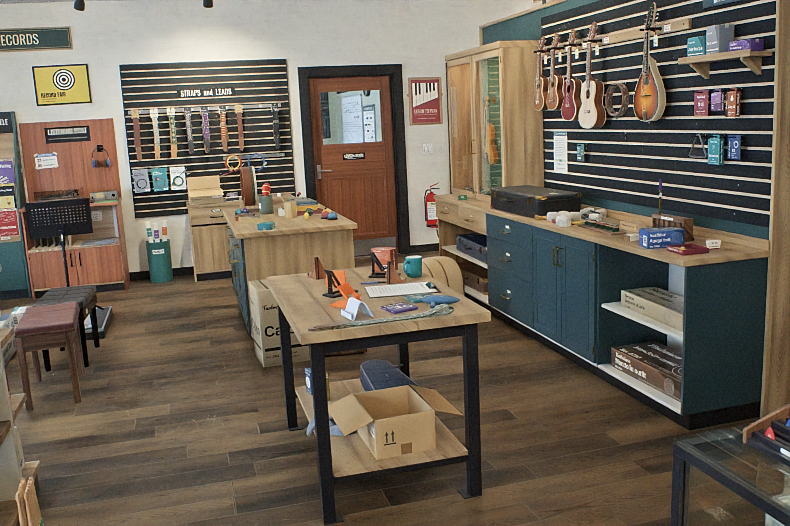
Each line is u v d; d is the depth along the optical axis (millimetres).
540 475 3304
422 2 8448
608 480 3223
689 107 4079
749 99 3633
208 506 3167
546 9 5562
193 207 7692
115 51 7665
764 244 3613
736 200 3796
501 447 3605
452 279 6237
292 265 5349
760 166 3609
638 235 4052
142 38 7715
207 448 3749
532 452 3534
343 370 4840
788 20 3400
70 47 7528
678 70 4135
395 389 3397
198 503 3196
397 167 8684
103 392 4626
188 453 3700
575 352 4587
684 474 1401
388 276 3546
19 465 3014
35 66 7463
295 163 8365
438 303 3093
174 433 3953
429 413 3100
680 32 4104
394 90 8506
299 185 8418
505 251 5467
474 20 8647
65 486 3394
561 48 5282
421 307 3092
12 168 7384
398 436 3073
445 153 8821
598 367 4375
